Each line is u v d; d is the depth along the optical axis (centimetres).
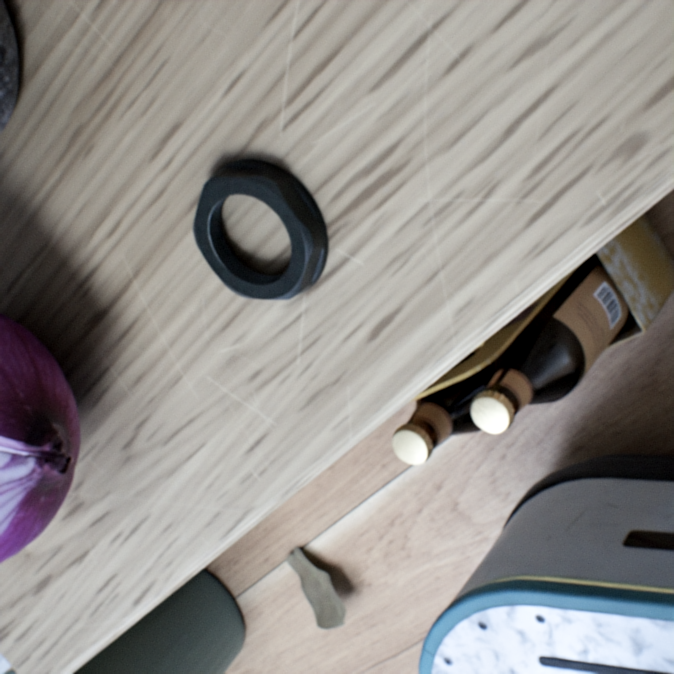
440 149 26.9
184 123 29.9
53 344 35.5
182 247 31.6
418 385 29.9
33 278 34.7
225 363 32.6
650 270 109.0
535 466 129.5
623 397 121.1
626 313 106.3
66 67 31.0
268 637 161.1
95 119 31.2
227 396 33.0
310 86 27.8
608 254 105.1
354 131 27.7
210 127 29.6
